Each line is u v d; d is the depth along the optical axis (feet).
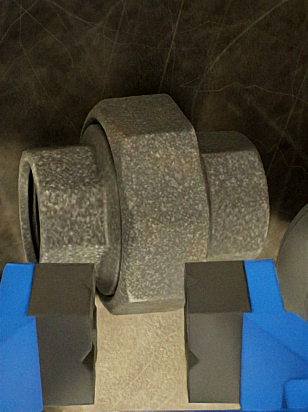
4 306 0.493
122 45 0.651
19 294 0.502
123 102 0.618
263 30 0.676
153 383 0.809
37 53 0.637
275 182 0.743
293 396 0.426
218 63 0.679
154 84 0.673
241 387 0.508
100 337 0.769
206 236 0.581
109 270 0.599
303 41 0.689
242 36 0.674
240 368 0.505
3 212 0.689
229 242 0.619
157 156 0.579
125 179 0.571
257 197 0.614
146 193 0.571
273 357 0.471
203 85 0.684
